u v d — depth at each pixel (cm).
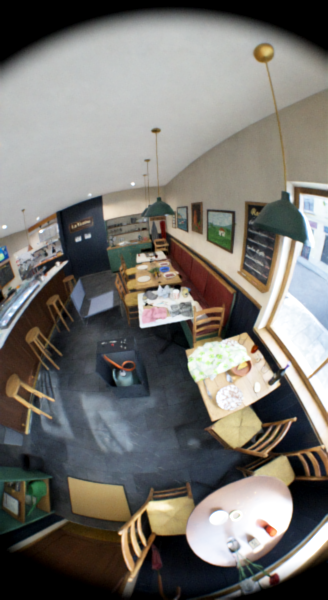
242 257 126.3
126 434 105.9
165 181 296.4
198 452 87.4
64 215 314.8
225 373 101.3
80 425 101.6
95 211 352.1
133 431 110.6
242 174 78.6
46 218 287.4
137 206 386.1
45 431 71.4
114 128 39.5
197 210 196.6
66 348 206.2
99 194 303.6
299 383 67.1
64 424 94.2
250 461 62.1
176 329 247.4
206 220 181.8
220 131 50.3
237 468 56.3
